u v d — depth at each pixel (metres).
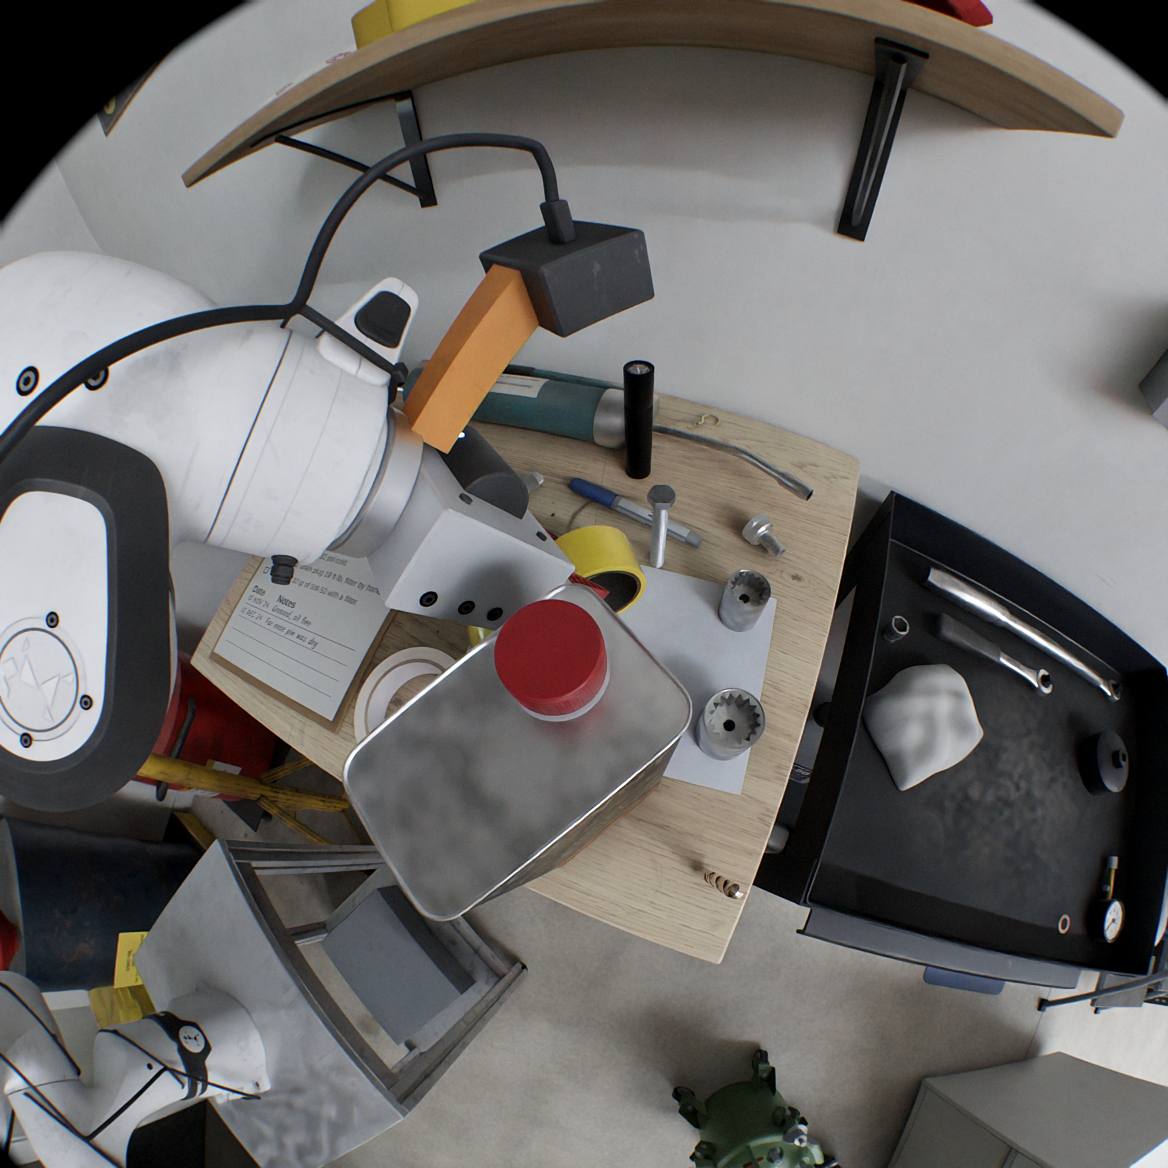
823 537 0.389
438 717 0.135
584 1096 0.902
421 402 0.148
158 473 0.069
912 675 0.386
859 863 0.357
